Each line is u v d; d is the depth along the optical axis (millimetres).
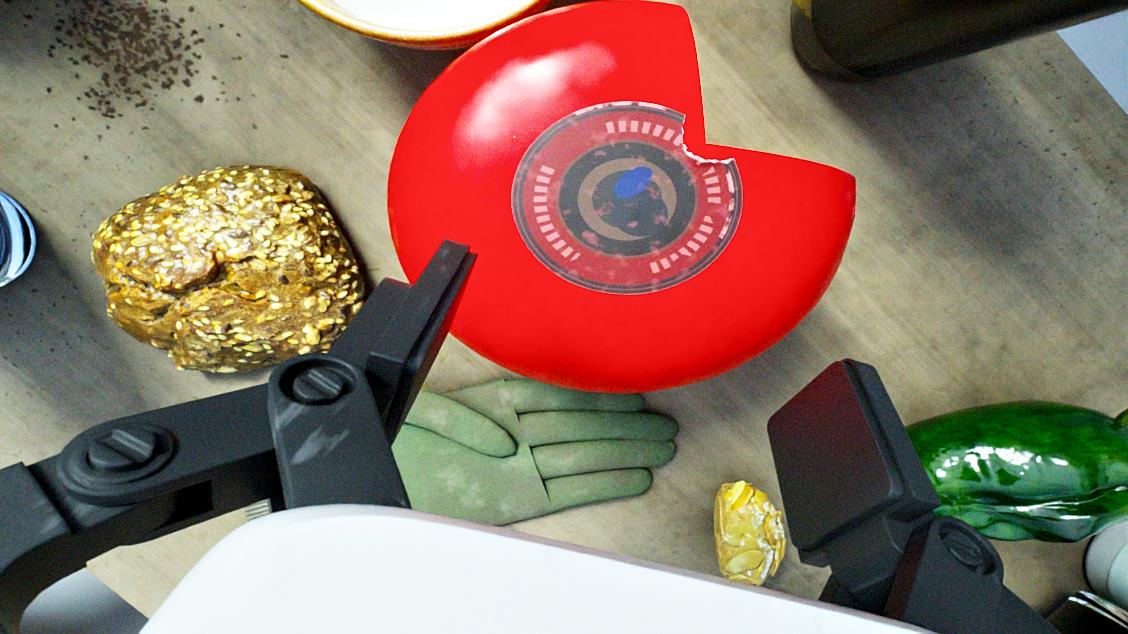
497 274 159
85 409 283
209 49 262
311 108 266
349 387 81
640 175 155
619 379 172
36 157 267
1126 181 277
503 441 271
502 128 155
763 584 302
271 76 264
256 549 54
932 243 280
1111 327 287
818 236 161
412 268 172
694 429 290
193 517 76
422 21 240
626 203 156
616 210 156
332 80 265
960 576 86
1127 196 278
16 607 61
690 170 154
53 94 263
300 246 244
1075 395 291
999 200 278
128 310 247
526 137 154
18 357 279
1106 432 239
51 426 284
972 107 271
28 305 276
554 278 158
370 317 98
